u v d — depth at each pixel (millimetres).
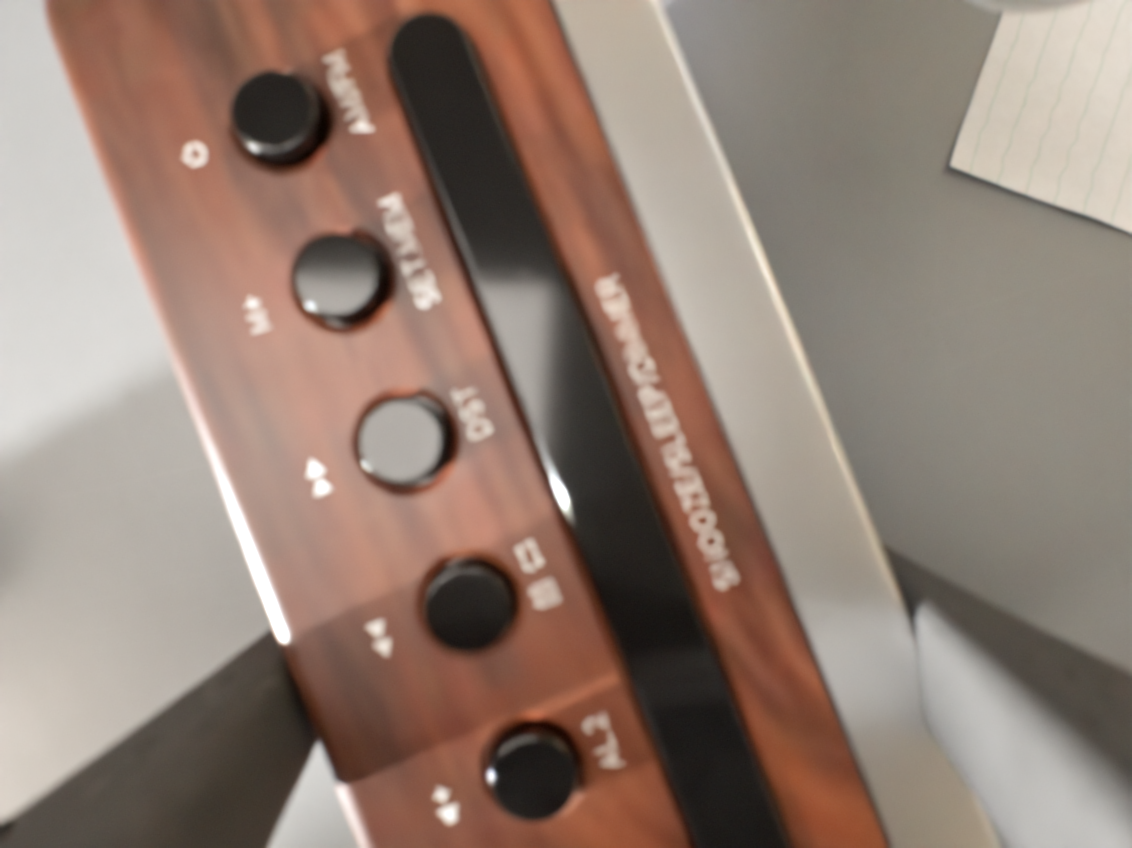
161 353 169
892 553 88
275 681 75
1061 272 169
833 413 169
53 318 170
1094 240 169
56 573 168
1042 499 168
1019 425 169
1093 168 169
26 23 171
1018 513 168
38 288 170
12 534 169
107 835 54
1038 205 170
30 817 56
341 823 167
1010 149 169
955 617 72
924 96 170
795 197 170
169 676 168
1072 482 168
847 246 169
